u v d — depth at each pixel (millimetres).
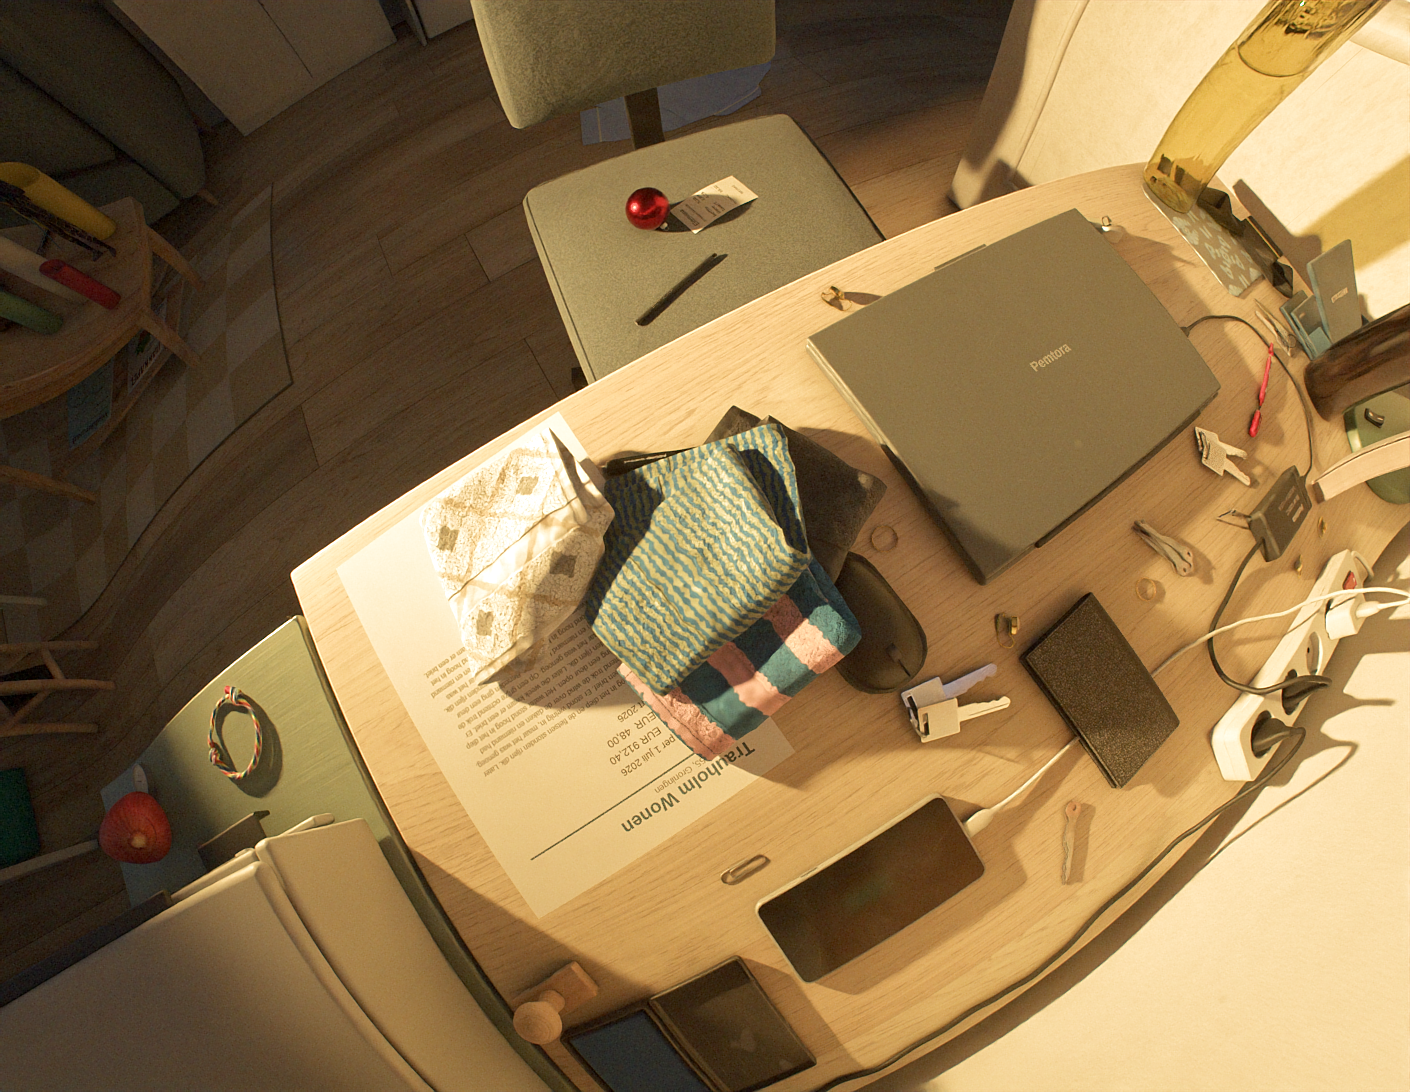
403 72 1605
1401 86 460
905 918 385
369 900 342
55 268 846
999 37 1622
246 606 1191
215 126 1658
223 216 1497
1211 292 502
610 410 470
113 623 1179
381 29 1582
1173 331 464
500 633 410
